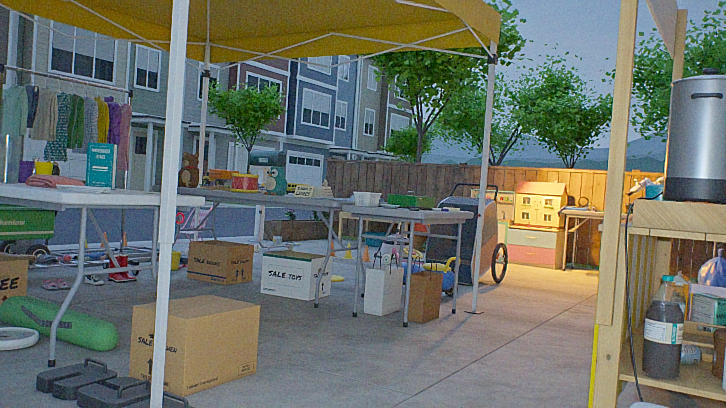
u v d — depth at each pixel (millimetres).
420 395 2561
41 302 3189
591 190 7952
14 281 3455
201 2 5151
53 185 2789
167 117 1992
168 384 2391
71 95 4670
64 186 2685
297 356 3009
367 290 4150
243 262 5040
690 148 1852
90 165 3198
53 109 4392
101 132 4753
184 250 6897
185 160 5028
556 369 3097
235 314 2564
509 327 4017
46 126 4404
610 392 1902
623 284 1887
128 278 4719
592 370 1935
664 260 3107
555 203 7698
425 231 8339
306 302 4384
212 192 4648
